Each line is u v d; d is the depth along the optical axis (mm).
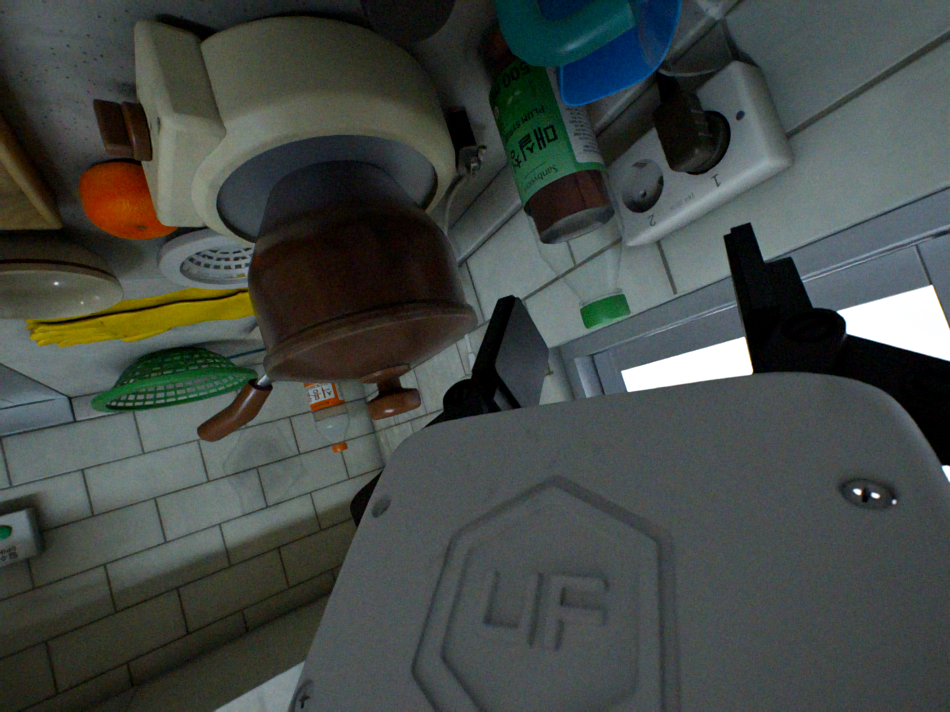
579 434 79
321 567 1071
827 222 279
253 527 1018
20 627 809
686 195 311
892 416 58
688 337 438
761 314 96
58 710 811
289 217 273
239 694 704
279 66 243
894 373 79
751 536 55
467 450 91
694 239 353
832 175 272
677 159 282
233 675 778
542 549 68
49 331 559
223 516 994
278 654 806
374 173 305
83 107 284
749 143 272
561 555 66
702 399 72
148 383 704
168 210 297
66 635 835
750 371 403
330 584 1073
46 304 434
